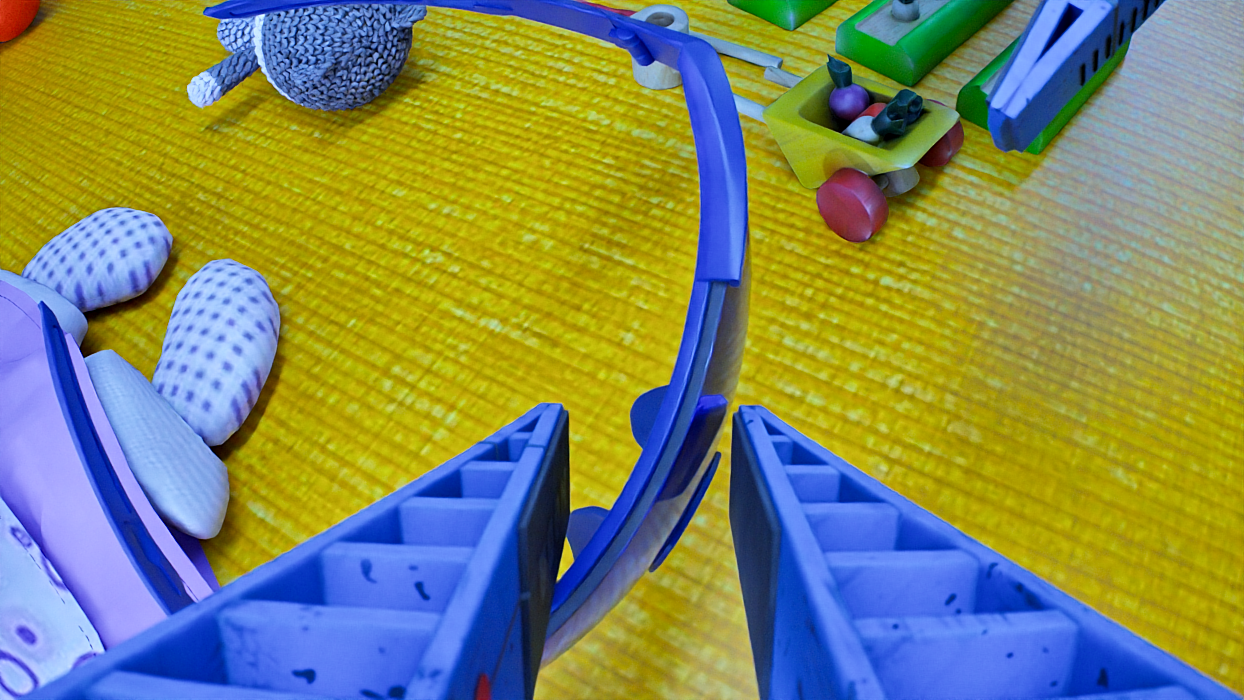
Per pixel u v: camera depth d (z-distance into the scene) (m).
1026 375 0.288
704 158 0.144
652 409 0.176
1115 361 0.287
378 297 0.336
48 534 0.247
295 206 0.372
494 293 0.331
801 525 0.100
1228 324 0.290
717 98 0.147
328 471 0.293
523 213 0.354
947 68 0.385
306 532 0.280
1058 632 0.074
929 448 0.276
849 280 0.318
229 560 0.277
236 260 0.357
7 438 0.248
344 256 0.351
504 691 0.093
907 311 0.308
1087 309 0.301
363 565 0.092
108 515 0.179
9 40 0.510
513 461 0.138
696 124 0.146
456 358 0.315
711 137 0.144
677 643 0.249
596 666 0.247
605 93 0.393
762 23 0.415
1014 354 0.293
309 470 0.294
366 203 0.368
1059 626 0.074
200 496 0.257
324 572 0.092
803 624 0.086
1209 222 0.319
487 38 0.429
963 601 0.091
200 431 0.284
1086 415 0.276
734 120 0.146
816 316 0.311
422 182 0.371
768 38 0.407
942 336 0.300
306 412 0.308
